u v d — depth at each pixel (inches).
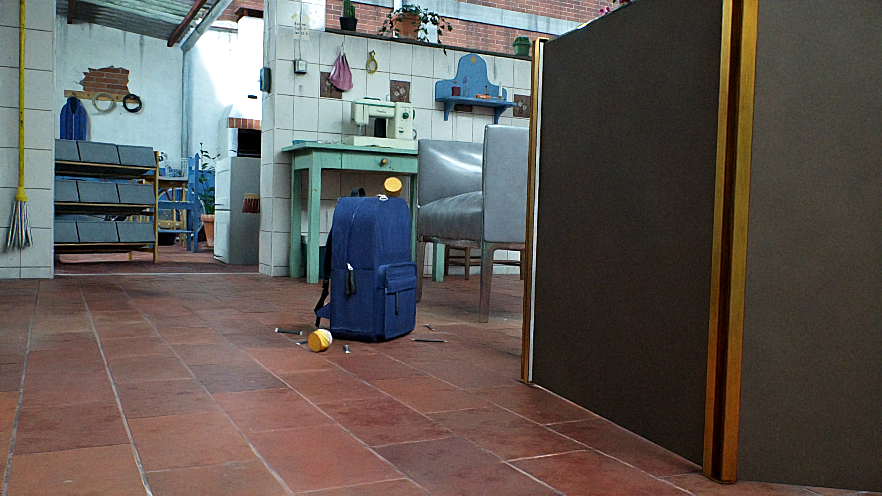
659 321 51.22
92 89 342.04
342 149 164.08
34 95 153.69
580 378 61.27
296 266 175.13
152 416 55.54
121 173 208.31
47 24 154.09
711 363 45.46
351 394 64.05
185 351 81.08
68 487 41.02
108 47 344.21
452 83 195.76
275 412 57.62
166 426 53.02
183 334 92.04
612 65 57.37
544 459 48.21
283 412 57.69
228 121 346.17
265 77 178.84
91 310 110.74
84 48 339.81
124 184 202.75
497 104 196.42
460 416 57.98
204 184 366.23
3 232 152.42
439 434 53.07
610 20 57.74
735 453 44.35
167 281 157.91
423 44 191.34
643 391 52.87
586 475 45.42
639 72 53.93
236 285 153.71
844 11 42.86
